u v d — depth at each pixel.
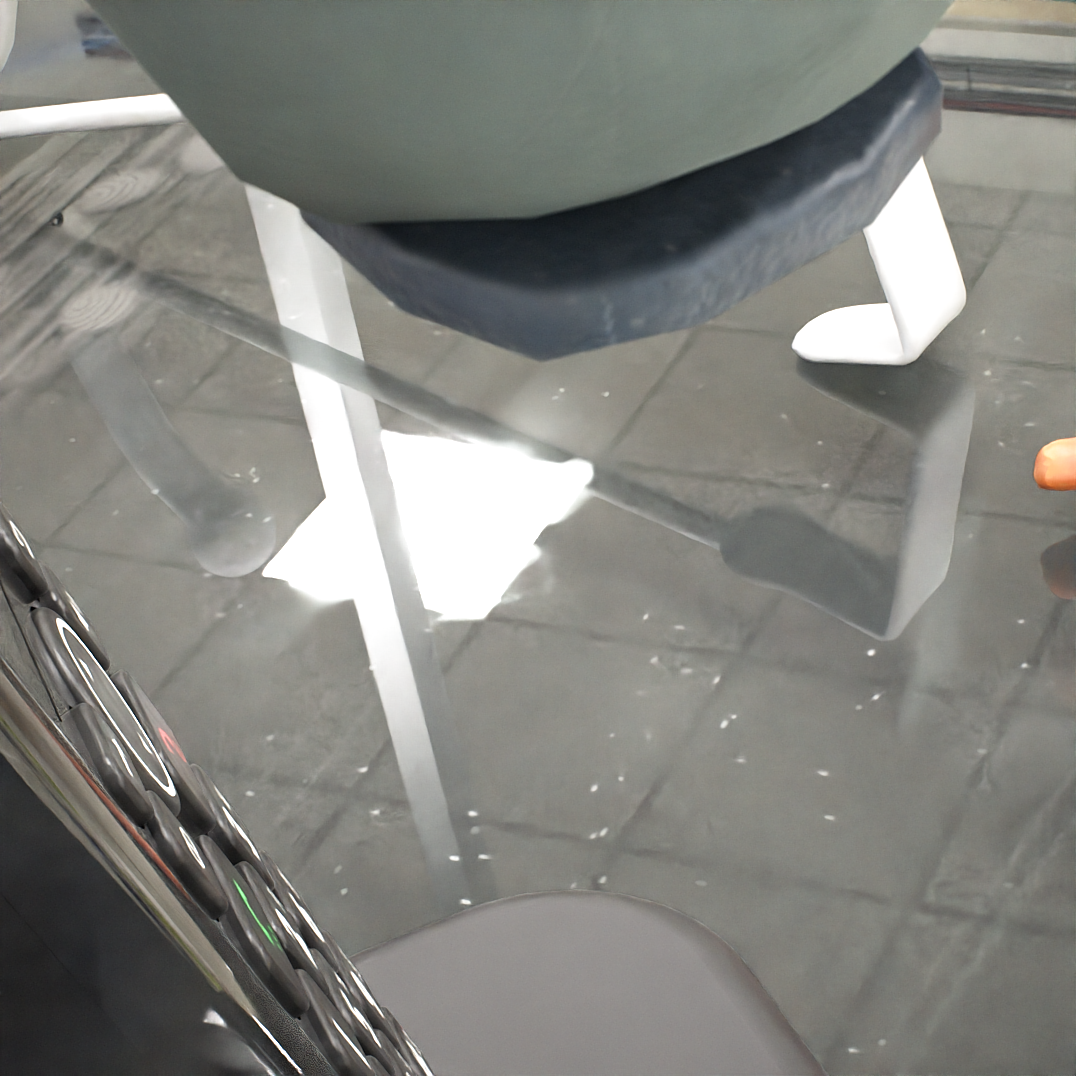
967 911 0.340
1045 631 0.383
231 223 0.528
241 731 0.396
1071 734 0.364
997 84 0.522
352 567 0.425
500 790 0.375
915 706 0.375
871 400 0.439
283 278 0.506
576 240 0.058
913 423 0.431
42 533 0.448
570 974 0.277
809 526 0.413
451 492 0.437
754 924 0.345
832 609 0.396
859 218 0.060
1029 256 0.467
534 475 0.437
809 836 0.357
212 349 0.489
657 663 0.392
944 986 0.330
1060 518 0.404
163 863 0.181
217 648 0.414
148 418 0.473
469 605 0.412
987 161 0.497
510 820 0.370
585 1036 0.269
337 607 0.417
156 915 0.180
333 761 0.387
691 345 0.462
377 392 0.467
